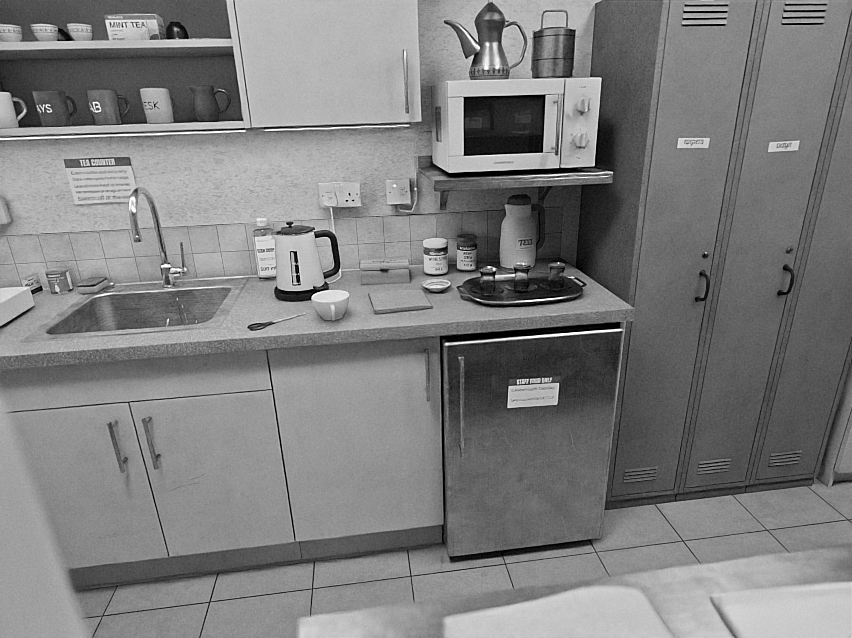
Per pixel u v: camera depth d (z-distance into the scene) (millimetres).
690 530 1994
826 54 1572
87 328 1777
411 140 1937
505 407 1661
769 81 1578
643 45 1572
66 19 1645
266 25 1479
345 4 1486
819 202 1740
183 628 1670
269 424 1619
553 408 1686
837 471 2143
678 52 1515
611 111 1794
